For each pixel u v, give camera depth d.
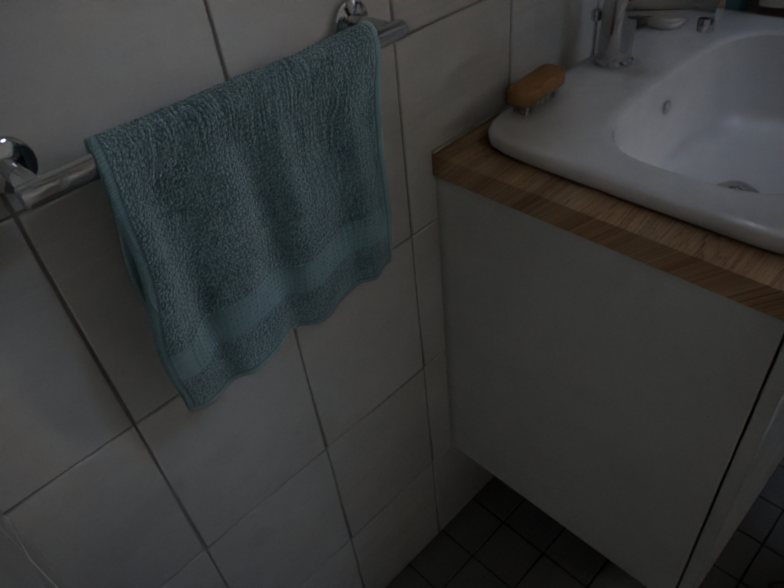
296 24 0.584
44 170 0.483
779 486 1.339
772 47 0.923
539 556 1.281
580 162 0.703
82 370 0.579
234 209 0.521
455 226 0.843
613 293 0.703
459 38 0.746
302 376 0.803
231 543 0.846
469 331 0.949
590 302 0.736
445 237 0.872
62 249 0.519
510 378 0.936
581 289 0.735
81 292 0.546
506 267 0.811
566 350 0.811
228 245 0.533
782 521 1.283
